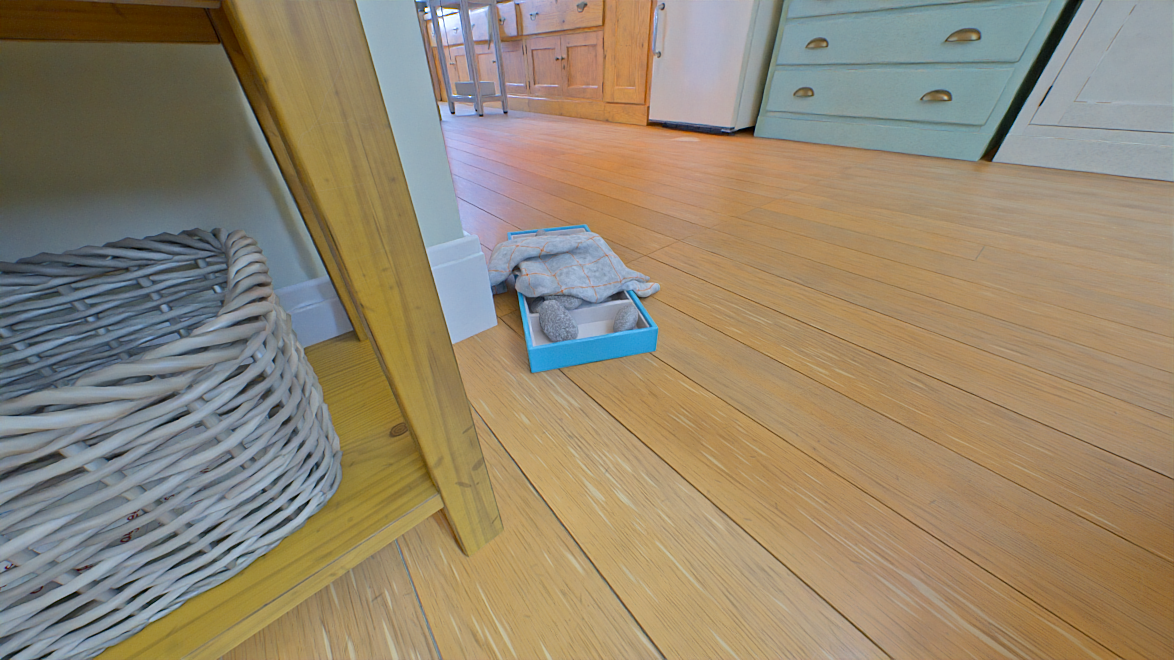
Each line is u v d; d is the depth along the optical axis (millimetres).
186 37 248
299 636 267
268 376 198
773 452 387
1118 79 1207
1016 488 350
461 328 545
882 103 1619
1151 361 492
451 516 270
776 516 332
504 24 3197
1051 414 422
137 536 223
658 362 507
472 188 1265
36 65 251
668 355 519
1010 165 1412
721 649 257
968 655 252
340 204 145
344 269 156
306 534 235
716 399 449
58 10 215
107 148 285
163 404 158
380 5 352
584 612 276
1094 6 1186
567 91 2984
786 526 325
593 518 333
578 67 2811
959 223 919
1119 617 268
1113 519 325
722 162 1538
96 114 275
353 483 263
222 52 301
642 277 622
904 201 1071
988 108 1396
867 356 510
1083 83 1254
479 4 2990
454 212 483
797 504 341
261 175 348
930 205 1037
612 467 375
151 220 315
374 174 148
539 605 280
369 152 144
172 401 160
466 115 3291
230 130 323
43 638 168
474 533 297
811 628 266
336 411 319
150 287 274
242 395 187
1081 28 1218
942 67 1455
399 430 301
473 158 1693
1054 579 288
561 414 434
